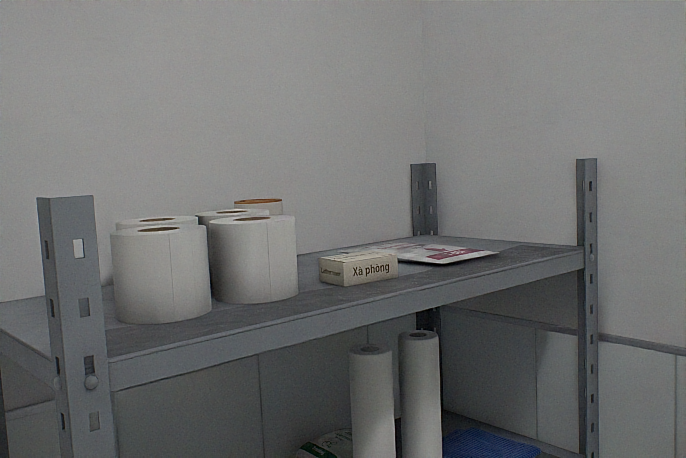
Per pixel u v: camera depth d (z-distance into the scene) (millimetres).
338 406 1280
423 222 1396
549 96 1180
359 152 1292
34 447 928
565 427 1216
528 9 1193
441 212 1395
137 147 1009
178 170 1053
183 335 669
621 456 1140
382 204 1338
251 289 799
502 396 1316
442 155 1377
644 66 1051
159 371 630
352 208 1288
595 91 1115
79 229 573
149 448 1037
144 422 1030
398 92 1350
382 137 1329
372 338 1328
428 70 1382
